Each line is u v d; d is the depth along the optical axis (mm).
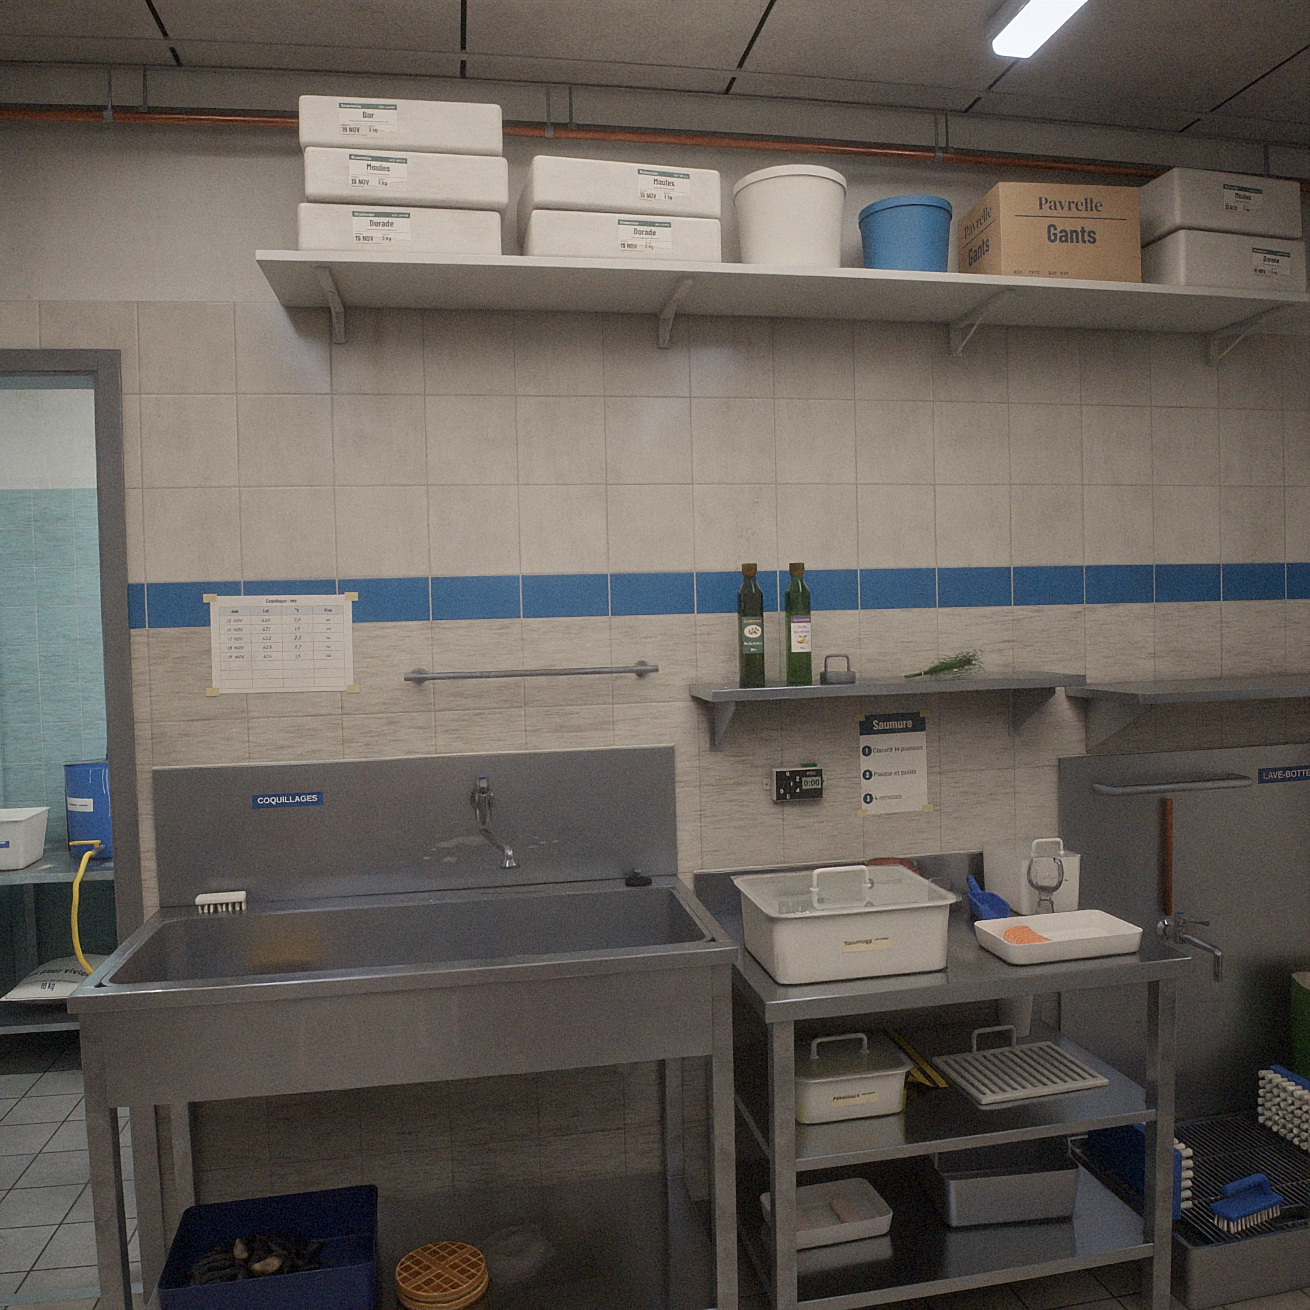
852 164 2450
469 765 2320
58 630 3936
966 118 2498
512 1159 2374
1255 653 2683
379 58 2171
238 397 2221
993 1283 1990
